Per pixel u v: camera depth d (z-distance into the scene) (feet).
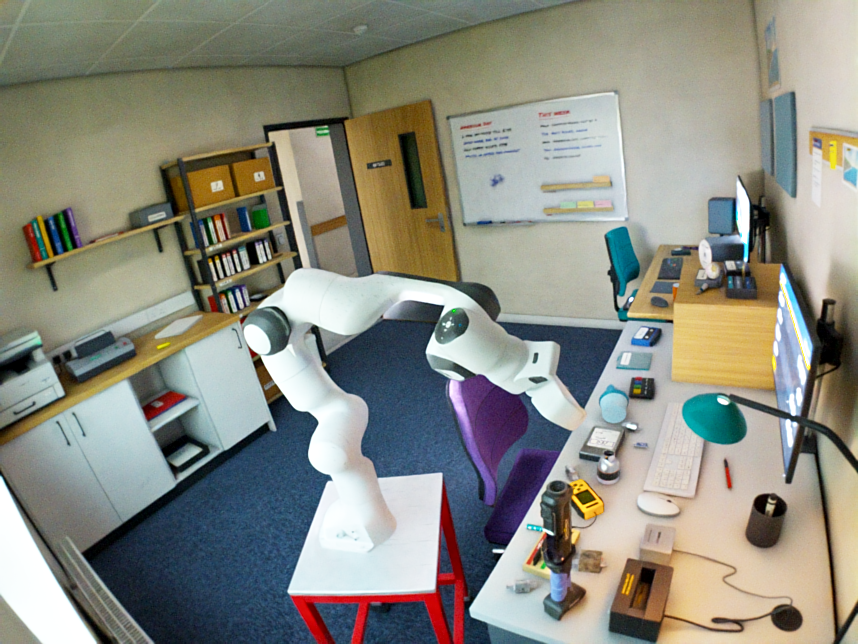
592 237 11.980
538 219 12.515
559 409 2.520
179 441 9.421
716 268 5.138
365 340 14.747
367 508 3.795
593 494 3.716
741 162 9.369
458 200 13.582
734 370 4.824
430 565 3.591
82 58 6.504
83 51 6.225
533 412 9.538
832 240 3.624
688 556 3.015
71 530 6.315
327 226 20.613
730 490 3.483
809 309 4.604
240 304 10.572
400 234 14.509
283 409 11.260
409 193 13.746
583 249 12.237
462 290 2.813
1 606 0.964
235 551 6.844
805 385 2.450
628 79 9.942
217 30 7.554
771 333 4.459
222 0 6.240
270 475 8.750
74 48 5.949
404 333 14.785
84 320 8.010
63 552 4.093
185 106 9.477
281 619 5.548
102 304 8.327
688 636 2.434
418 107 12.474
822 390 3.757
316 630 3.661
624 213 11.254
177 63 8.800
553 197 12.054
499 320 14.431
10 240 6.632
